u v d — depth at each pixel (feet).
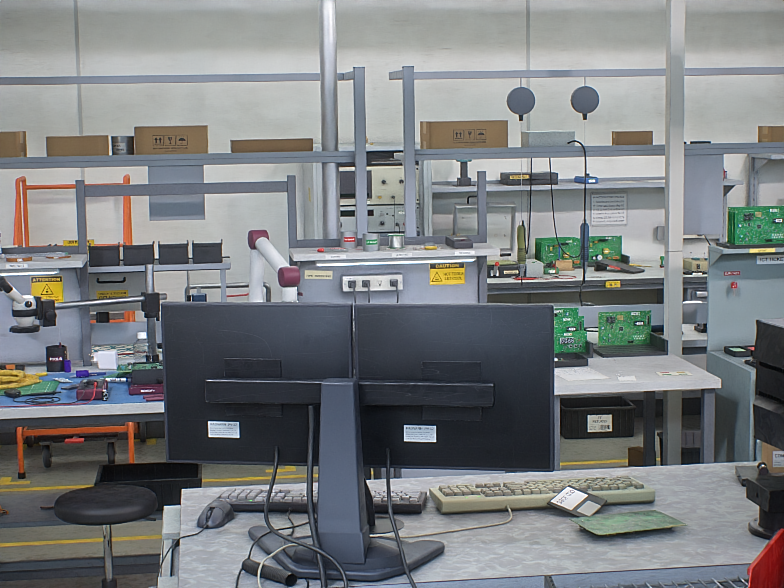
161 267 17.783
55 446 26.505
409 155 17.905
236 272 26.870
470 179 26.464
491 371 8.971
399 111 26.895
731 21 27.486
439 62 26.880
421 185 24.875
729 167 27.823
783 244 16.879
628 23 27.241
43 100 26.063
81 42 26.026
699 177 18.521
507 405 8.982
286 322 9.177
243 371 9.217
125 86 26.215
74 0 25.916
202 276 26.800
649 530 9.830
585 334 19.187
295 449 9.266
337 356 9.169
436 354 9.014
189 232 26.673
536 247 27.215
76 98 26.132
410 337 9.027
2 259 16.774
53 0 25.878
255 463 9.379
